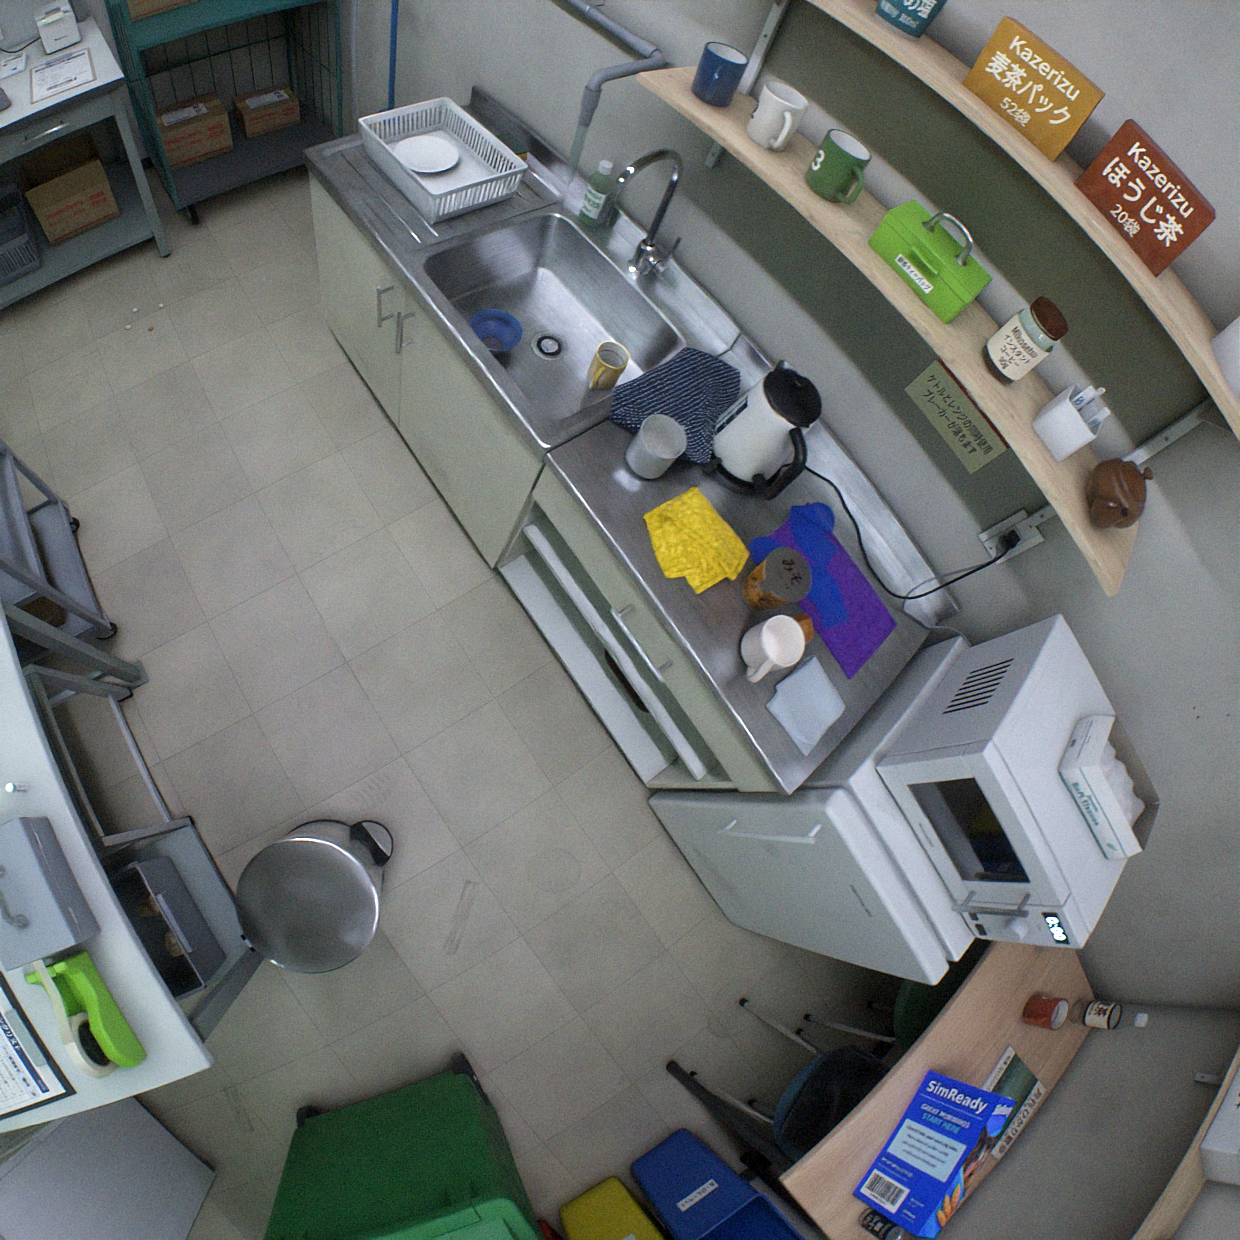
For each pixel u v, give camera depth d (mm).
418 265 1308
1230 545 438
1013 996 715
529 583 1734
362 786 1545
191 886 1224
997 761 603
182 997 938
